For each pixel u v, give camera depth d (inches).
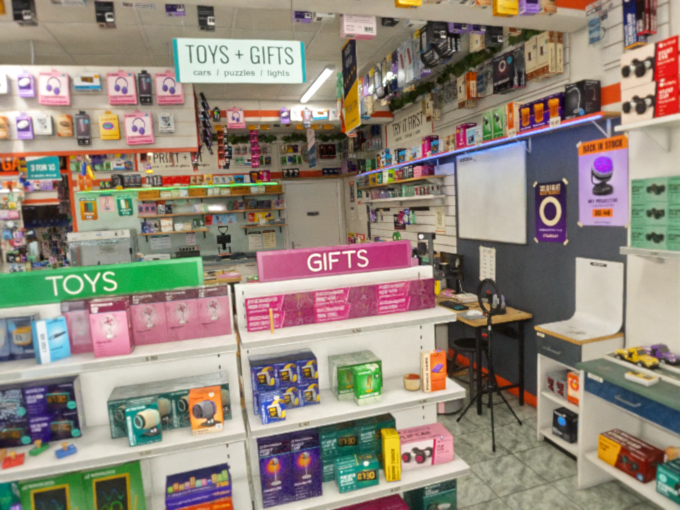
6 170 284.98
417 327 81.68
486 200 149.53
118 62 138.05
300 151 293.82
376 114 213.96
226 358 72.30
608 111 95.25
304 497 68.04
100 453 59.28
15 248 407.94
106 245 264.83
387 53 145.76
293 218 297.03
